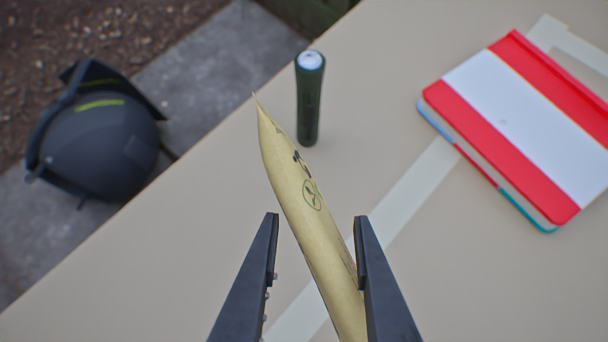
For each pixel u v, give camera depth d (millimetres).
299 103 440
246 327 127
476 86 511
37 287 440
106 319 428
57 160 1044
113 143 1053
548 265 455
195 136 1363
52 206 1260
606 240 466
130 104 1126
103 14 1580
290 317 430
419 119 528
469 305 437
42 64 1475
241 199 483
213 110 1405
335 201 483
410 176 496
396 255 458
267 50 1509
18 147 1349
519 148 477
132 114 1106
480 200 485
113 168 1059
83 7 1588
